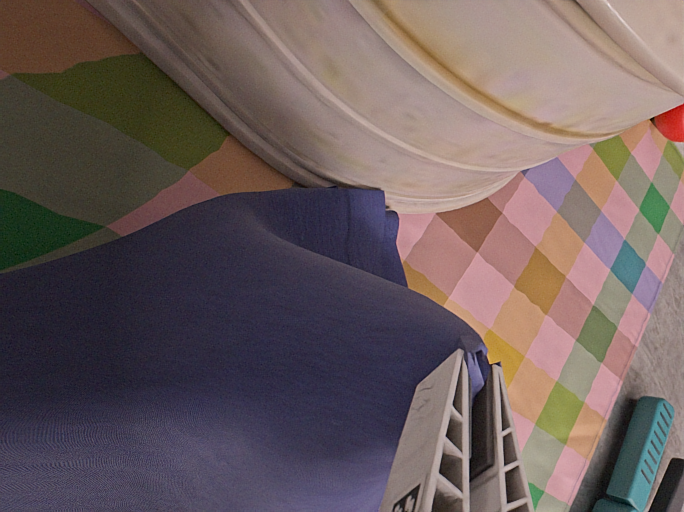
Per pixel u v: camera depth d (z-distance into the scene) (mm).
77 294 185
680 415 557
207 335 169
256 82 221
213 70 227
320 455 160
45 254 215
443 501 115
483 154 248
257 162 263
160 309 177
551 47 168
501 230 384
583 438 443
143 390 164
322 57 194
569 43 166
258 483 178
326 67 198
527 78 184
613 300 477
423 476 112
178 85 238
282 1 180
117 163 226
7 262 211
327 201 267
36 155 217
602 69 178
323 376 158
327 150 251
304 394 158
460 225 358
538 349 408
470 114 209
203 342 168
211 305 175
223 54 217
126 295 182
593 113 210
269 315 169
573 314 438
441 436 120
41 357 173
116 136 227
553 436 417
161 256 189
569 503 429
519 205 398
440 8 160
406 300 173
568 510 427
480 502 126
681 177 570
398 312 165
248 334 166
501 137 228
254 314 170
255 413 161
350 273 185
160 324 175
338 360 158
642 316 510
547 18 157
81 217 220
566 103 199
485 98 197
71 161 220
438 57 179
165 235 197
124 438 173
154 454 182
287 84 215
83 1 229
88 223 220
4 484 191
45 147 218
